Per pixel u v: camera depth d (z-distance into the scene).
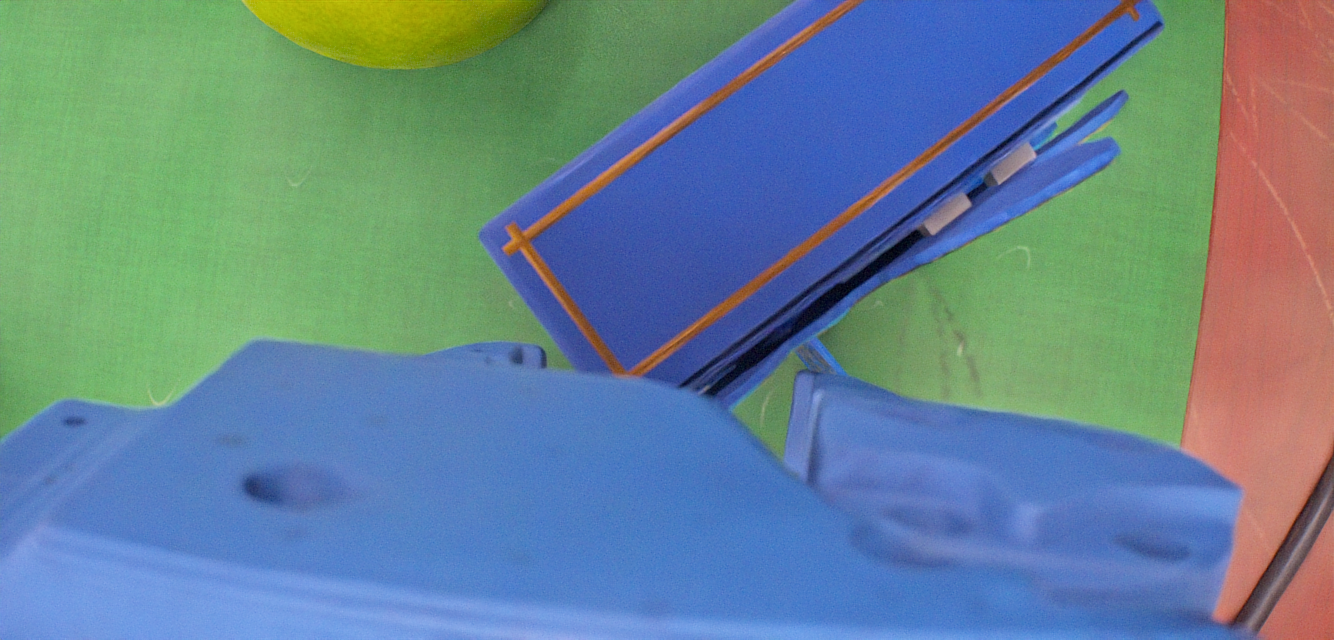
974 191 0.114
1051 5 0.102
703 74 0.100
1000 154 0.102
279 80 0.188
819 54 0.100
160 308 0.188
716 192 0.100
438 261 0.191
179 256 0.188
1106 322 0.198
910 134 0.101
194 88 0.187
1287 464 0.202
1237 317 0.200
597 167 0.100
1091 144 0.093
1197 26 0.198
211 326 0.188
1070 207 0.197
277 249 0.189
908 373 0.196
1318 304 0.201
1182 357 0.199
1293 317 0.201
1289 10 0.199
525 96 0.191
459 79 0.190
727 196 0.100
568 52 0.191
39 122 0.185
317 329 0.190
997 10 0.101
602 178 0.100
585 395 0.051
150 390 0.188
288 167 0.188
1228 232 0.199
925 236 0.109
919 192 0.101
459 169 0.190
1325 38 0.200
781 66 0.100
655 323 0.100
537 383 0.052
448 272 0.191
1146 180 0.198
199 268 0.188
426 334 0.191
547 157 0.191
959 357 0.197
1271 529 0.202
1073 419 0.198
